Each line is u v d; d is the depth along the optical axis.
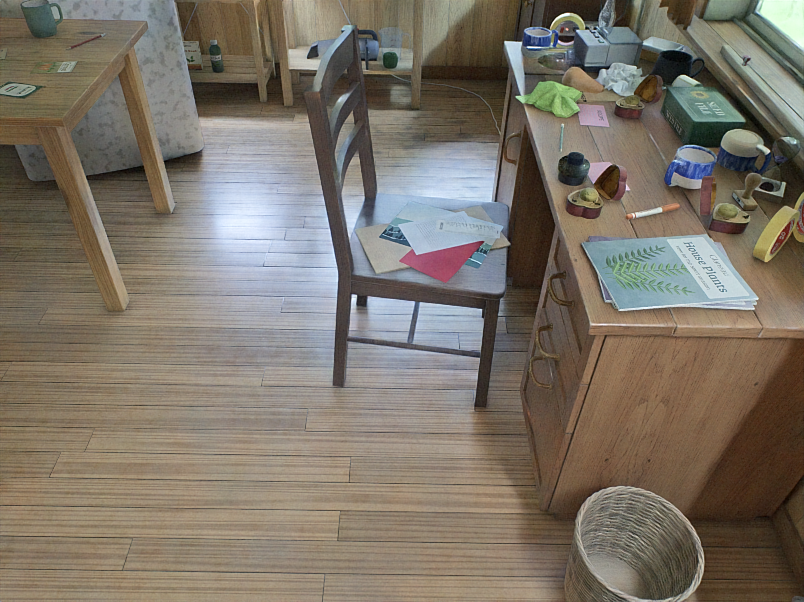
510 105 2.193
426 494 1.708
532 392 1.758
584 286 1.215
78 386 1.957
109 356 2.051
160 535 1.607
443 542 1.609
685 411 1.335
